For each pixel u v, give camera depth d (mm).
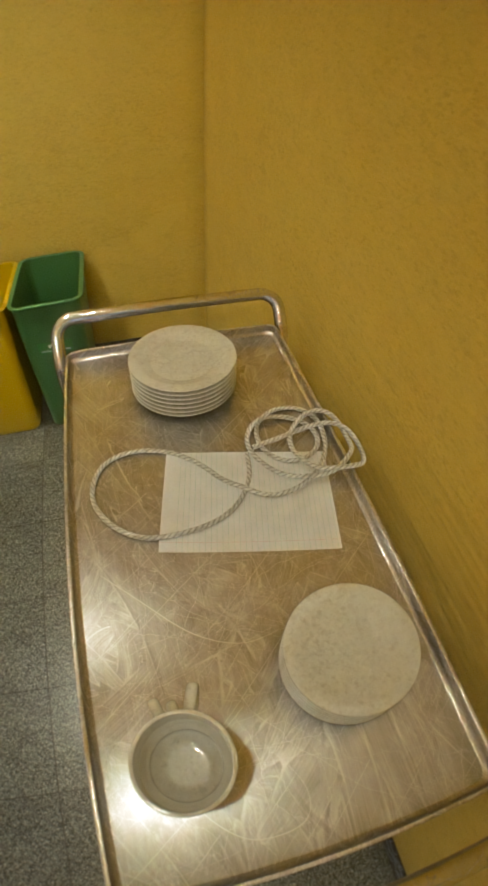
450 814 628
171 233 1860
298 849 353
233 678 473
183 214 1813
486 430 485
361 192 641
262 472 675
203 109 1521
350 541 601
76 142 1482
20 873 837
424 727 436
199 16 1271
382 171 575
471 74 374
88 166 1560
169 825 364
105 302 2006
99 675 465
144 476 660
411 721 441
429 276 534
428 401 589
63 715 1139
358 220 669
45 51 1222
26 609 1350
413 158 504
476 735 421
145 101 1445
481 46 349
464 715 441
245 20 927
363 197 639
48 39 1197
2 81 1247
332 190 727
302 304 966
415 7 411
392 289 621
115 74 1347
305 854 350
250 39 925
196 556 577
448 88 411
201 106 1511
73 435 707
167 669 476
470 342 486
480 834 543
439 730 433
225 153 1341
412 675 421
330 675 428
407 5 422
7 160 1446
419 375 599
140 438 709
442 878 282
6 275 1731
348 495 652
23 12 1110
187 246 1924
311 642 451
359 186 642
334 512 631
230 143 1265
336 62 607
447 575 599
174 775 342
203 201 1795
